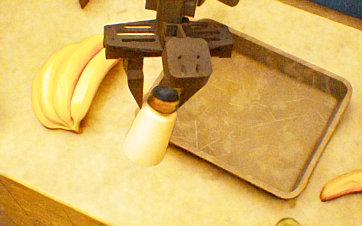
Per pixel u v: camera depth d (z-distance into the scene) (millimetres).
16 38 1250
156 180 1107
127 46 753
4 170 1129
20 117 1173
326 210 1069
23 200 1393
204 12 1255
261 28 1233
